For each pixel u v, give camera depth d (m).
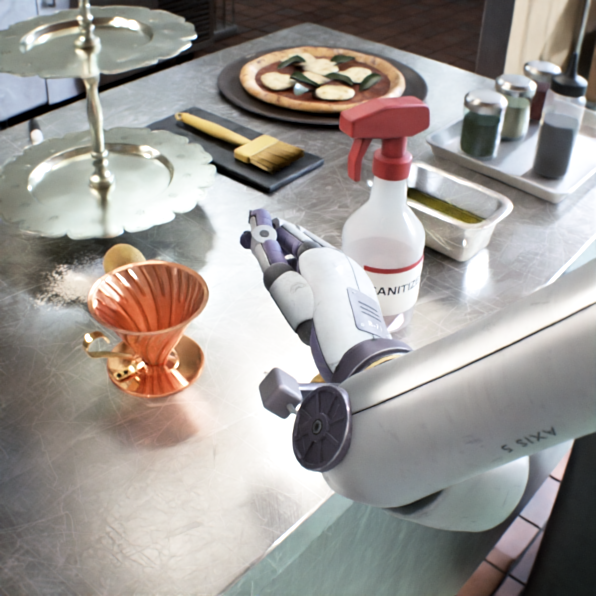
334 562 0.782
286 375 0.447
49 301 0.859
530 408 0.309
